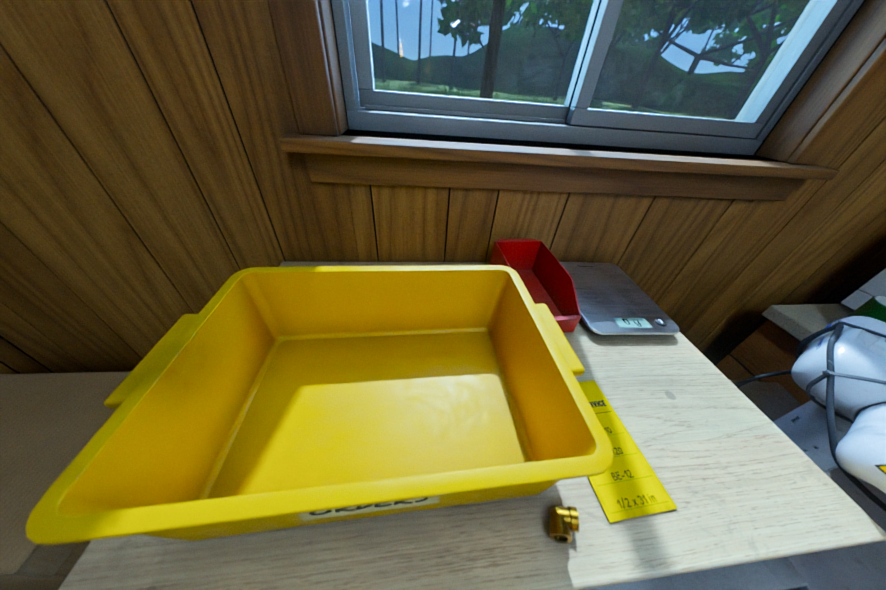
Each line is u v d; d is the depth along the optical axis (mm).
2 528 392
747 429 352
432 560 236
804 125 527
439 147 433
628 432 335
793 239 694
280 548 235
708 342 959
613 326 460
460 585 225
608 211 587
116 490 188
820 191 611
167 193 474
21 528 394
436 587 224
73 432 495
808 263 756
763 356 780
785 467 318
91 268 547
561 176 514
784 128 555
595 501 278
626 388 387
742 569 295
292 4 340
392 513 252
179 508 160
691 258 699
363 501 169
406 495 173
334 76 408
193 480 248
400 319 418
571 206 571
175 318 648
